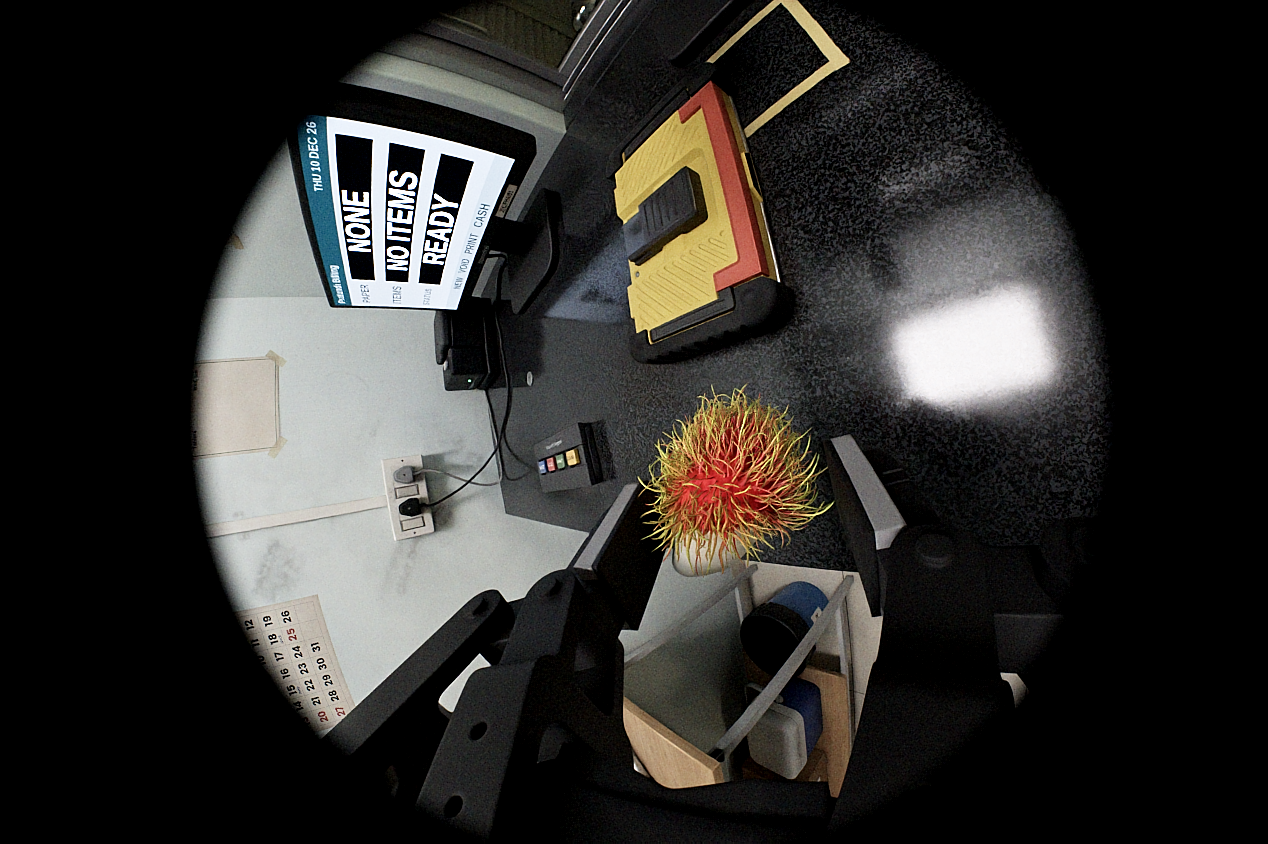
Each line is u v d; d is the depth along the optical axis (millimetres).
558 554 852
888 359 158
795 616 938
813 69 154
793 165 180
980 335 123
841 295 173
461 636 54
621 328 335
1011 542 116
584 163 363
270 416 478
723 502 76
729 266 194
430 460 690
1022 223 100
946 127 113
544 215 427
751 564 1341
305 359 539
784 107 175
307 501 504
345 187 247
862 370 170
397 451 646
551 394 483
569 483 421
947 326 134
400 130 216
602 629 61
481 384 728
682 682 1026
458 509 711
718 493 80
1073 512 95
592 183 353
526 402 570
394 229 333
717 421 114
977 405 128
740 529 73
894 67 121
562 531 874
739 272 190
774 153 188
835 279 174
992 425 123
